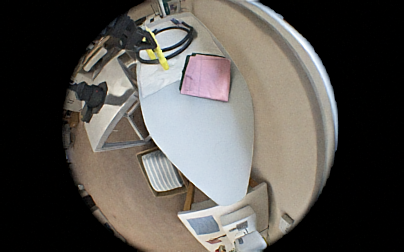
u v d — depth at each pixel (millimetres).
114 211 1046
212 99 295
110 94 370
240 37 249
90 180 1093
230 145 286
